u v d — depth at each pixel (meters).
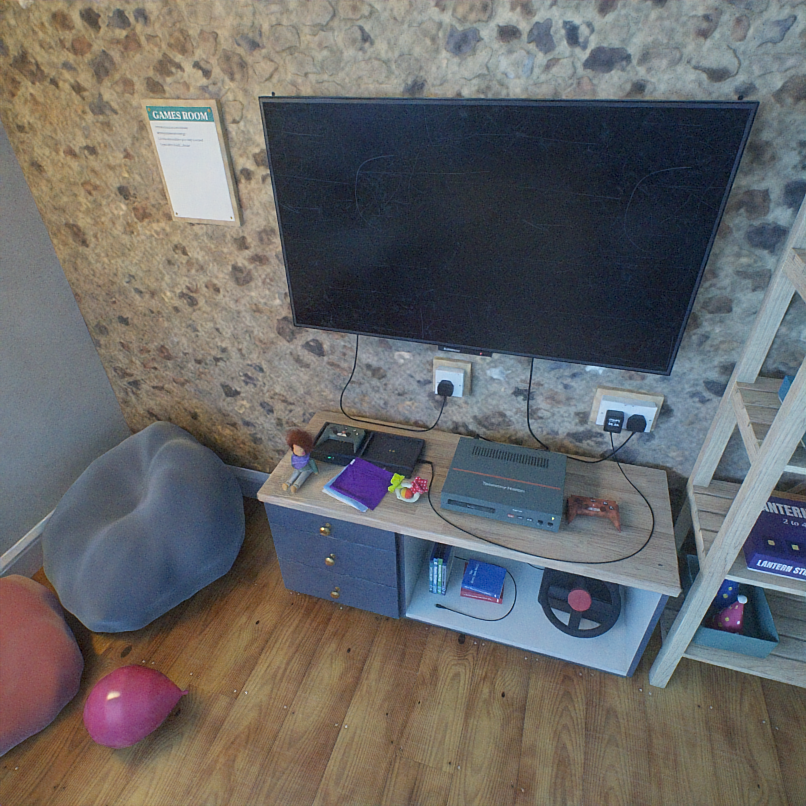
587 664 1.604
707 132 1.014
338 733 1.543
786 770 1.442
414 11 1.167
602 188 1.123
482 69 1.183
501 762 1.474
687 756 1.475
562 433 1.684
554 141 1.100
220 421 2.152
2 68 1.549
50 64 1.498
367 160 1.237
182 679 1.682
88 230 1.797
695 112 1.002
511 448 1.586
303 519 1.585
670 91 1.112
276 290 1.704
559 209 1.172
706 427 1.523
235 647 1.764
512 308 1.338
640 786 1.420
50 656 1.577
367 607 1.758
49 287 1.914
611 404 1.511
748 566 1.295
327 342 1.760
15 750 1.527
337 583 1.730
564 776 1.443
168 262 1.761
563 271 1.247
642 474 1.584
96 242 1.811
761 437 1.154
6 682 1.549
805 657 1.490
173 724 1.574
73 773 1.476
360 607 1.771
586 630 1.604
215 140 1.452
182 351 1.990
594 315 1.285
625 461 1.668
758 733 1.518
